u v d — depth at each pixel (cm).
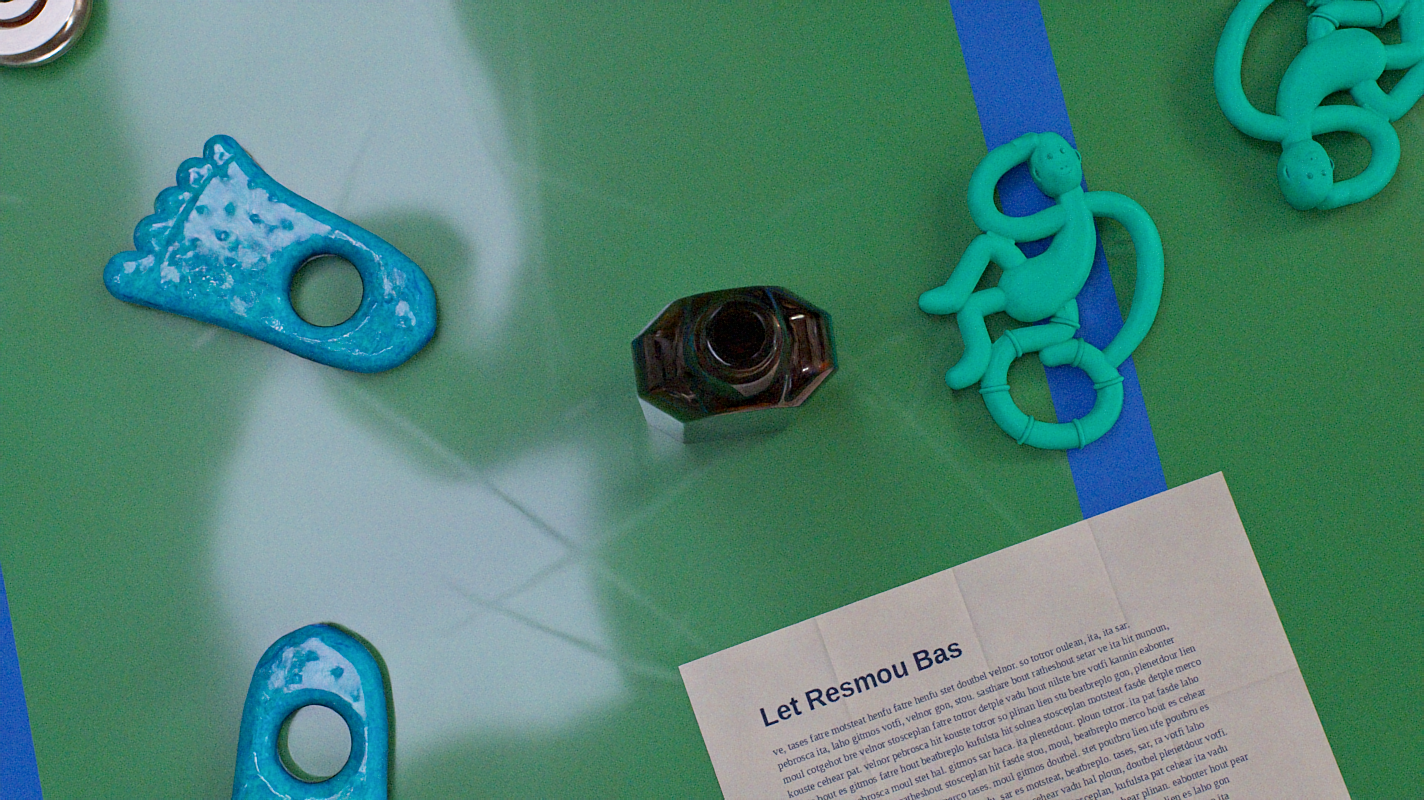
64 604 59.0
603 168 60.7
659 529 59.4
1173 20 61.4
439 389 59.9
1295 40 61.3
